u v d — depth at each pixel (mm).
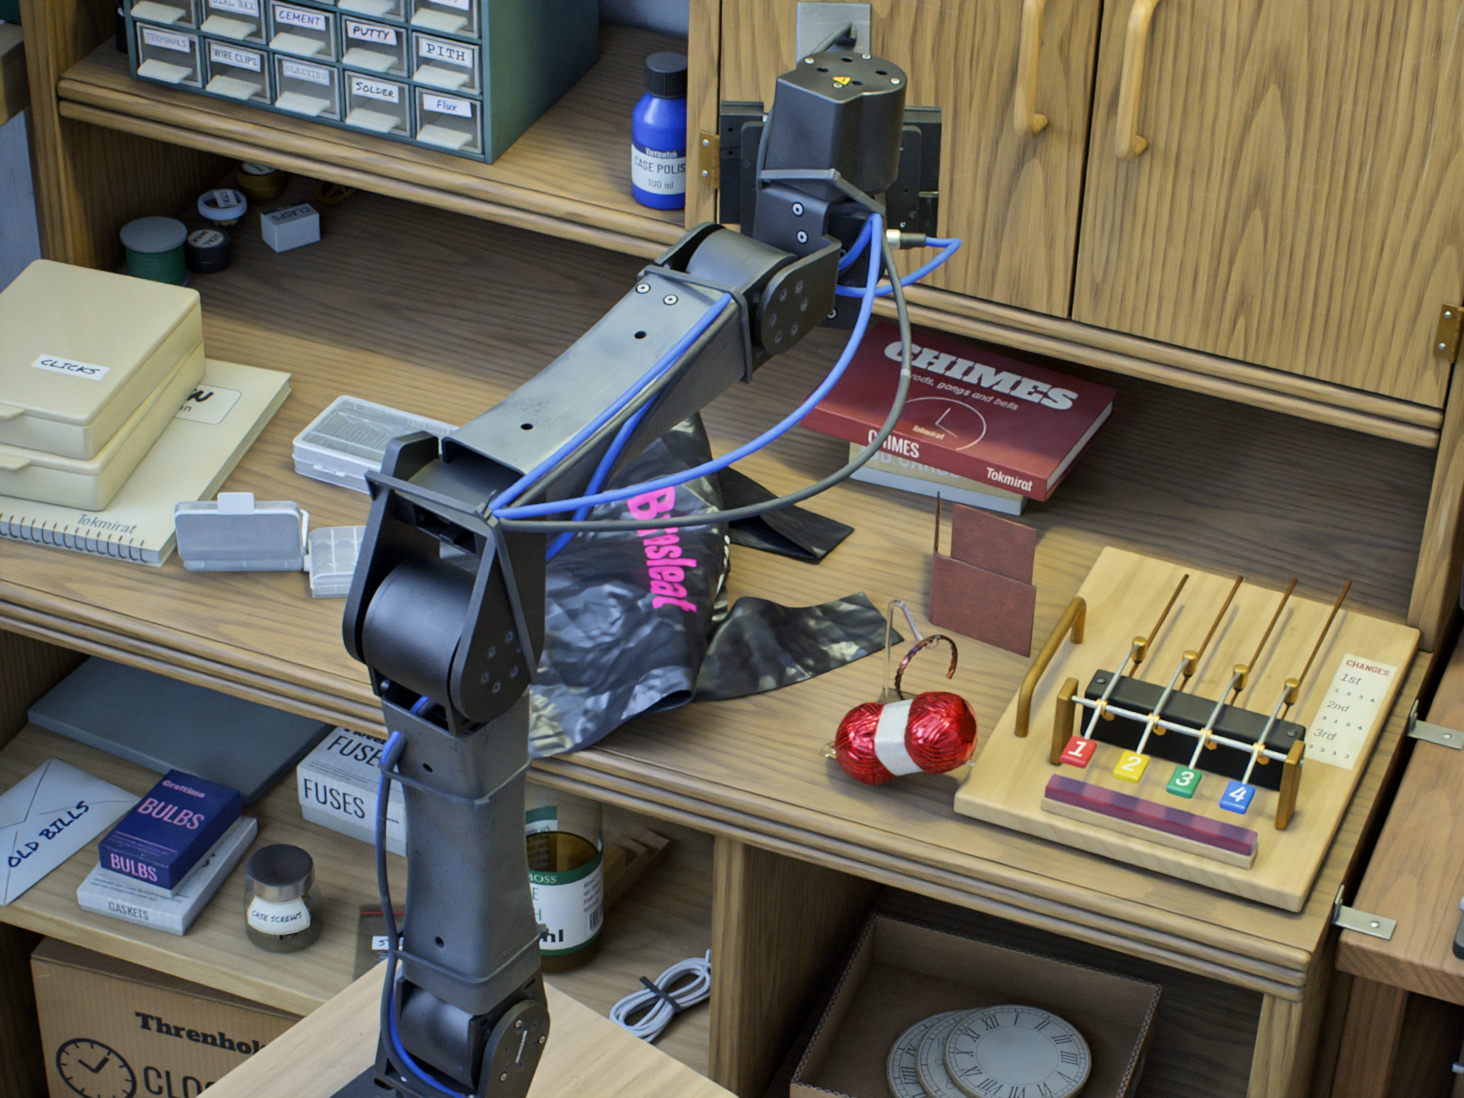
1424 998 2480
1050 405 2278
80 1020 2561
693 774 2030
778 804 2011
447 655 1556
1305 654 2136
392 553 1587
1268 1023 1969
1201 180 2039
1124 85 1978
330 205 2574
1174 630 2148
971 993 2360
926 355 2321
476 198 2252
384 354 2402
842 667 2127
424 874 1688
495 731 1609
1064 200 2082
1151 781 2019
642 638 2063
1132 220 2073
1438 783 2099
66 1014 2561
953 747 1974
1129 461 2346
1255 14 1963
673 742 2054
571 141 2294
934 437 2236
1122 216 2074
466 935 1688
